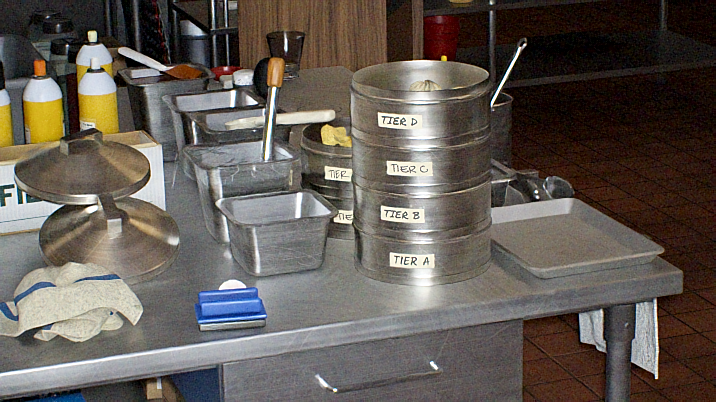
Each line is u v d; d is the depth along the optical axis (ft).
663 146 22.475
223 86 12.965
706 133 23.069
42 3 20.691
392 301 8.521
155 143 9.899
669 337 15.965
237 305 8.179
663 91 25.463
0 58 12.422
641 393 14.729
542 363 15.428
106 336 8.143
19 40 12.265
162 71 11.027
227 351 8.097
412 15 20.700
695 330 16.121
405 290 8.671
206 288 8.764
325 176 9.428
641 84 25.932
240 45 19.095
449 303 8.476
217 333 8.150
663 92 25.402
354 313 8.370
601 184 20.847
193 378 8.789
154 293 8.708
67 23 12.286
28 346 8.039
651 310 9.751
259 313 8.204
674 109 24.388
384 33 18.672
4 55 12.422
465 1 22.307
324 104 12.541
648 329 9.817
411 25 20.674
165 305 8.535
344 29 18.763
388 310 8.400
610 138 22.923
